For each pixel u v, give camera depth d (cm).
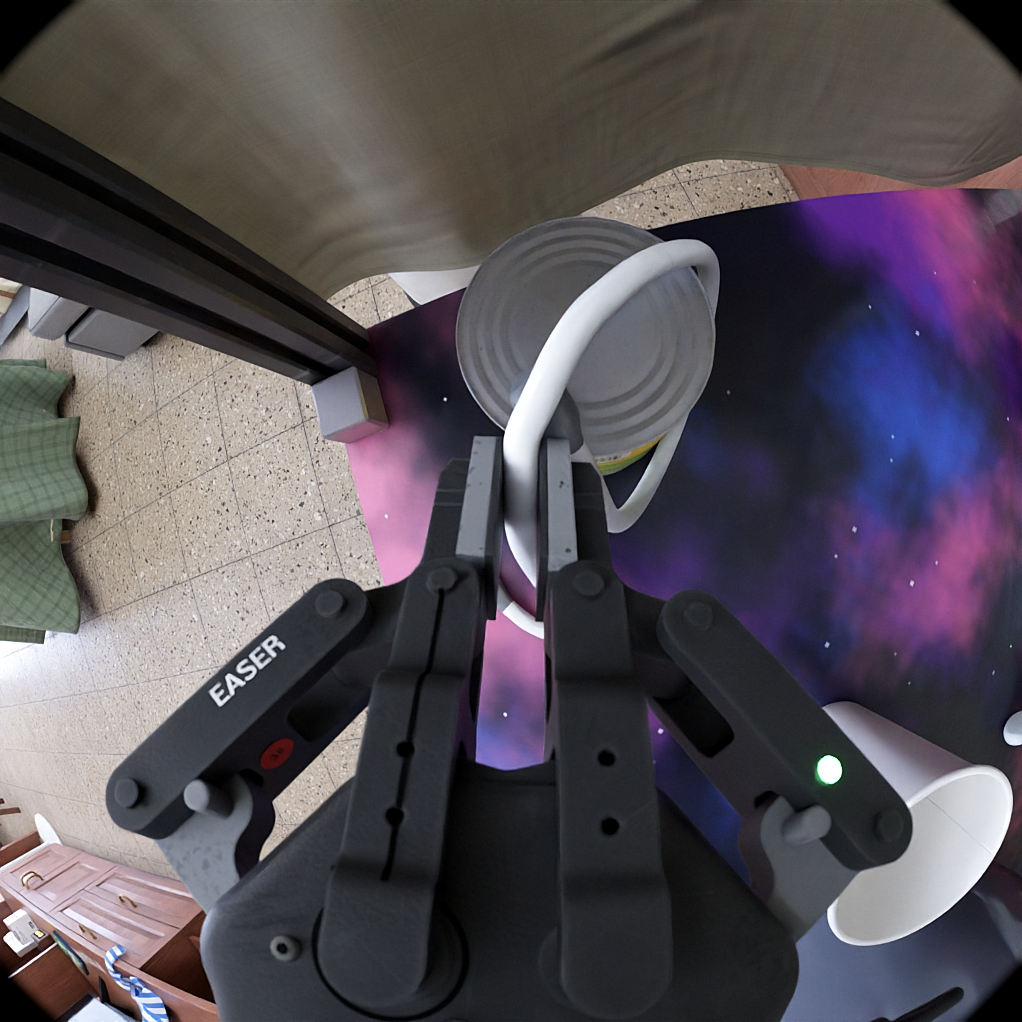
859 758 5.6
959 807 12.7
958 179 17.1
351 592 7.9
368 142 13.1
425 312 24.4
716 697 6.8
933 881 11.7
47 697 136.2
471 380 13.9
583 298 9.8
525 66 11.5
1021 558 18.6
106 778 130.2
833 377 20.9
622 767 5.5
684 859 5.0
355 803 5.1
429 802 5.2
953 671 19.8
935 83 10.4
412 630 7.5
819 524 21.3
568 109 14.4
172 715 6.1
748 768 6.6
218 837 5.5
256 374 107.8
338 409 22.6
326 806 5.7
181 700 117.2
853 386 20.7
